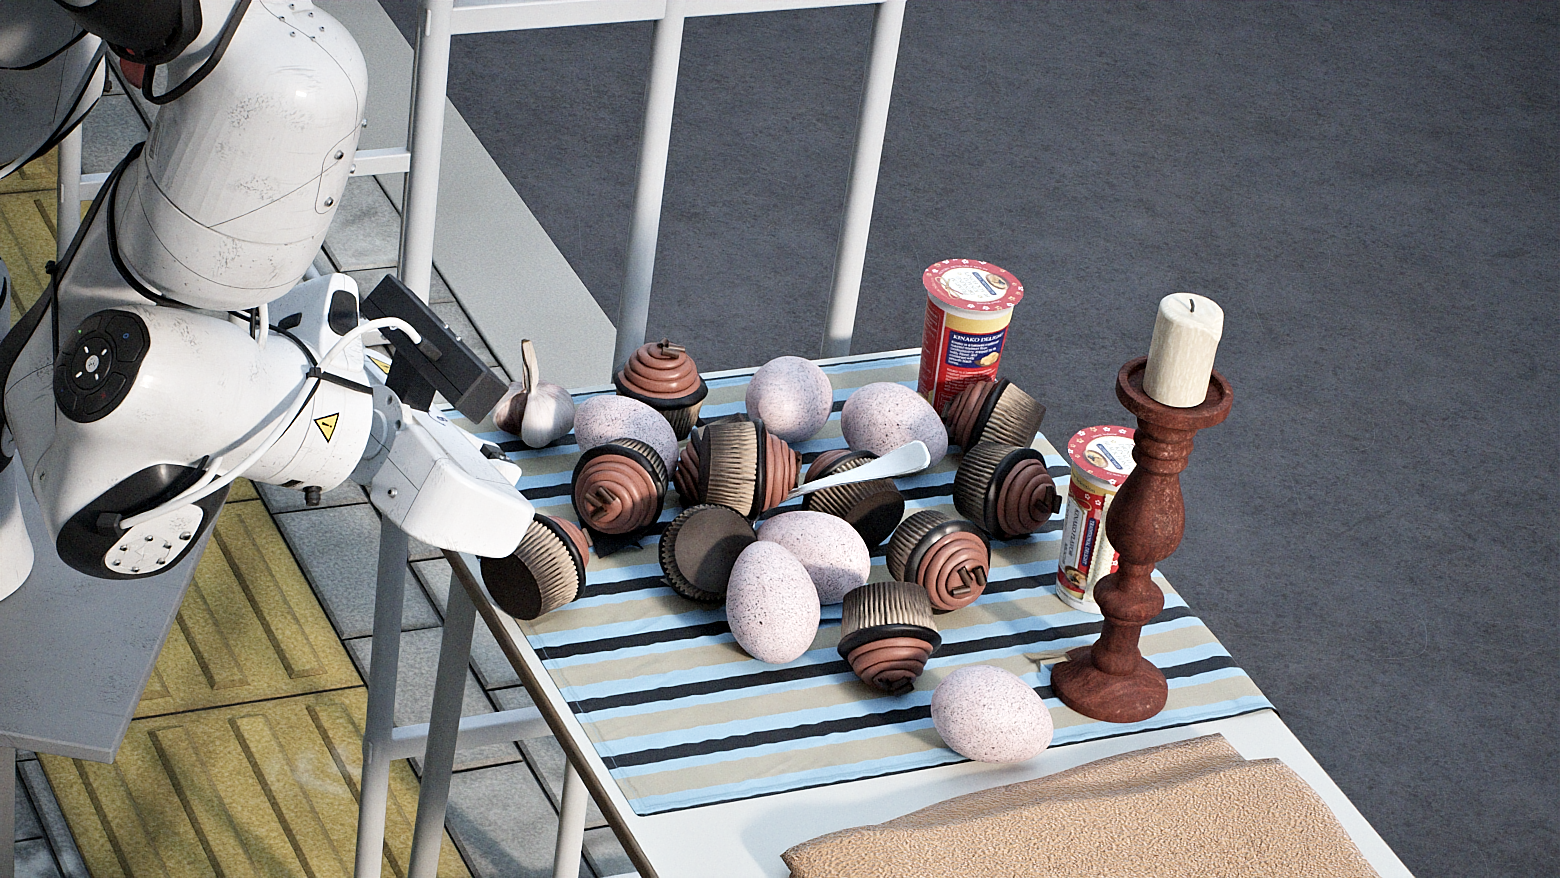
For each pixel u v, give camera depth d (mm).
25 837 3025
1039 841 2234
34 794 3067
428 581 3388
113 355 2142
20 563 2427
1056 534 2549
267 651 3275
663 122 2606
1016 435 2565
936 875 2192
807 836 2244
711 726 2318
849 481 2461
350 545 3418
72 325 2237
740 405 2629
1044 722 2305
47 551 2465
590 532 2470
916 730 2344
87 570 2230
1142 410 2254
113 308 2160
